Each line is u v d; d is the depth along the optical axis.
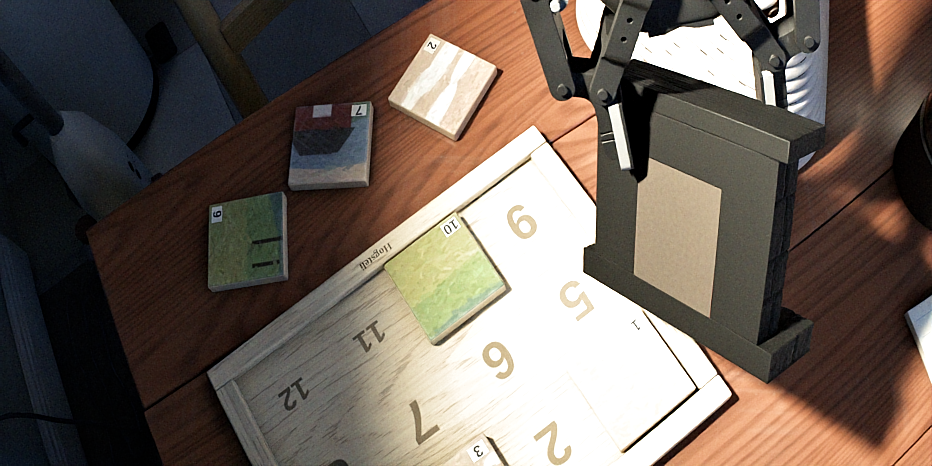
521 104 0.627
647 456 0.512
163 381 0.592
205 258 0.622
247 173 0.642
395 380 0.562
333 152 0.624
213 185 0.643
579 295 0.564
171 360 0.597
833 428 0.509
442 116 0.621
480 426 0.543
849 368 0.521
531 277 0.574
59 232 1.542
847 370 0.521
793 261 0.554
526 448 0.534
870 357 0.521
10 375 1.252
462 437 0.542
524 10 0.358
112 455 1.355
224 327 0.600
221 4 1.673
